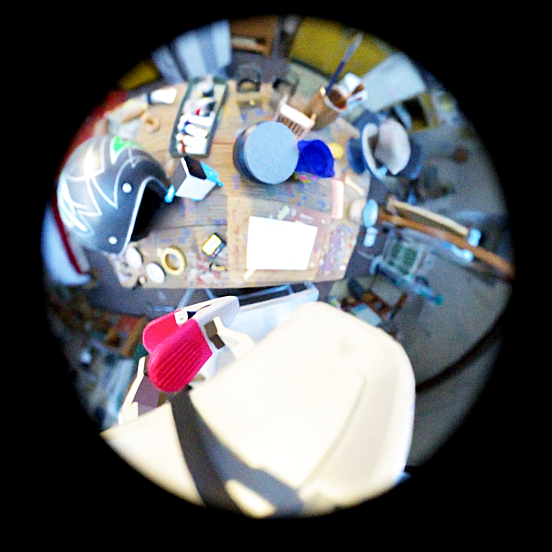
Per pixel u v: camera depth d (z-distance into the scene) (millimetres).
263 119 187
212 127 154
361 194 372
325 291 1829
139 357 557
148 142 104
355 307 1919
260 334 697
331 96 112
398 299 1680
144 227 189
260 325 644
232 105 140
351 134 240
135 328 828
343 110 119
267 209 324
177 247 296
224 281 409
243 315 563
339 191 350
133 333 762
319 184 328
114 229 67
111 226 61
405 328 1500
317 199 354
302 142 162
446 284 715
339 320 54
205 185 201
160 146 131
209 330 64
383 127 111
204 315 72
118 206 62
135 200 88
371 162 224
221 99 111
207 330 64
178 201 236
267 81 321
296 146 170
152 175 108
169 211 238
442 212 767
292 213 350
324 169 239
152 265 274
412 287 1134
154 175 113
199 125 142
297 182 311
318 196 349
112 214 56
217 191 265
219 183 235
